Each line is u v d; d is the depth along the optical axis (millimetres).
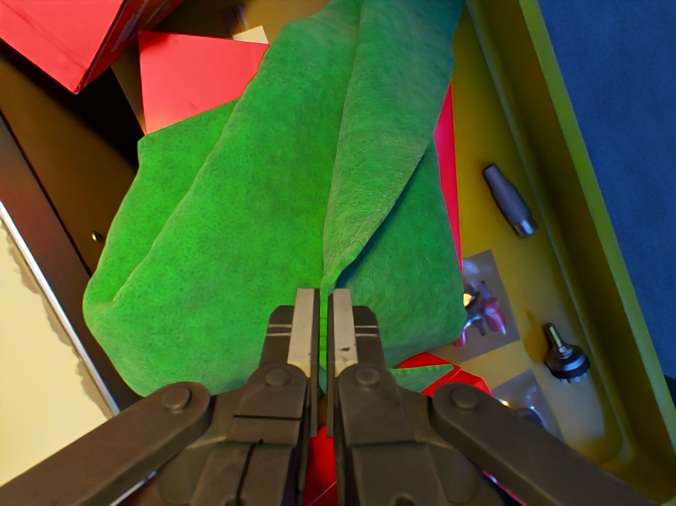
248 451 65
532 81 257
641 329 270
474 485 83
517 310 304
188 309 160
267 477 61
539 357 310
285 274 176
